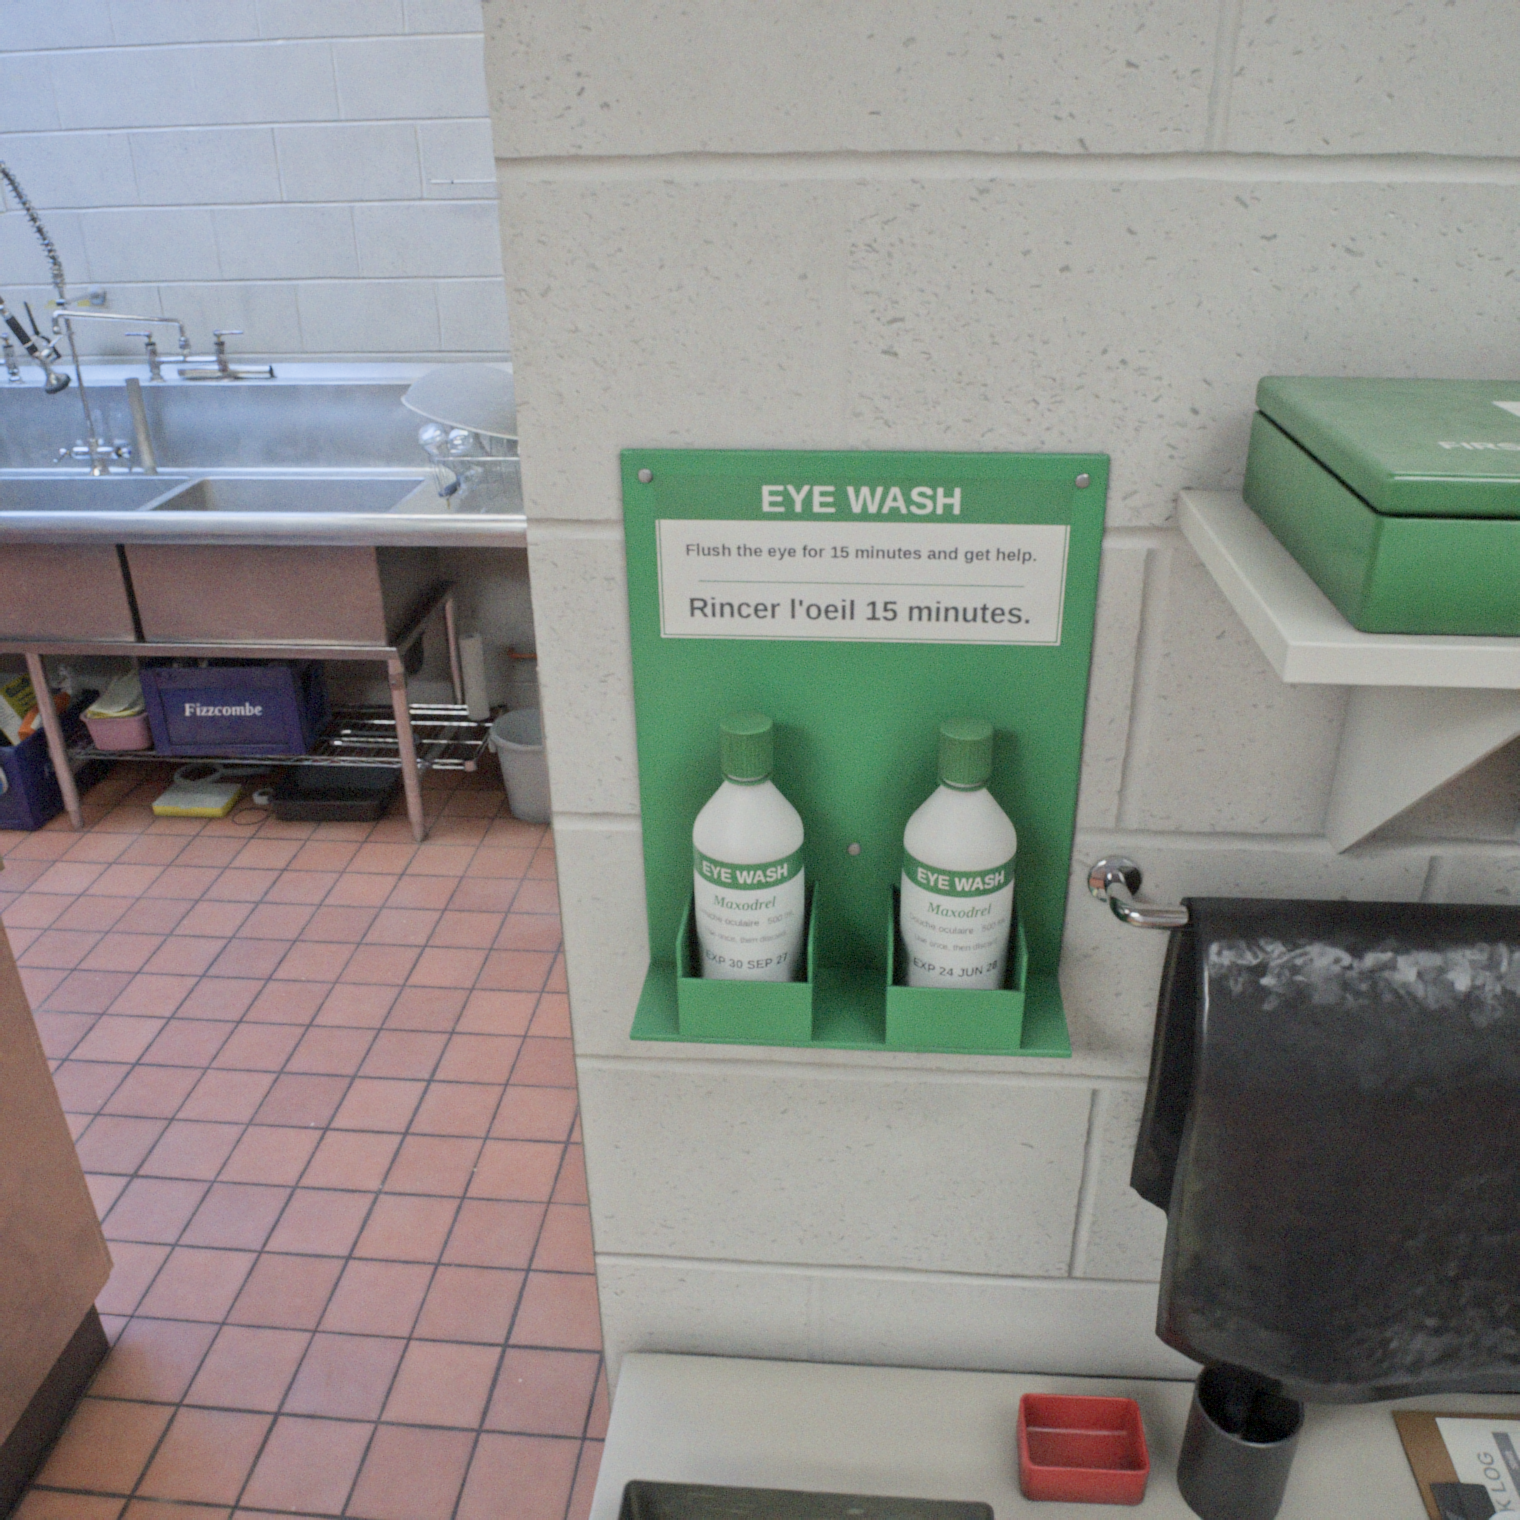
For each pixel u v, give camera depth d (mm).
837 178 704
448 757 4131
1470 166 676
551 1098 2719
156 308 3738
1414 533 533
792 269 727
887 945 857
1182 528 747
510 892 3427
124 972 3121
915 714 831
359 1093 2735
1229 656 804
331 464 3766
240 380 3719
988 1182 1001
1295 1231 836
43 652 3479
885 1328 1078
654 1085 985
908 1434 1022
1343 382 689
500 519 3159
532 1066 2809
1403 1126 804
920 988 822
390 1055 2844
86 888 3459
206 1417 2048
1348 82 664
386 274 3649
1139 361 733
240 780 4006
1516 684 547
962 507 771
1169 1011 913
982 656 810
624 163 709
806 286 730
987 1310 1060
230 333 3658
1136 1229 1010
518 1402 2075
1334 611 580
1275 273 707
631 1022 961
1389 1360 875
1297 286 709
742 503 780
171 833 3718
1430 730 686
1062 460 754
